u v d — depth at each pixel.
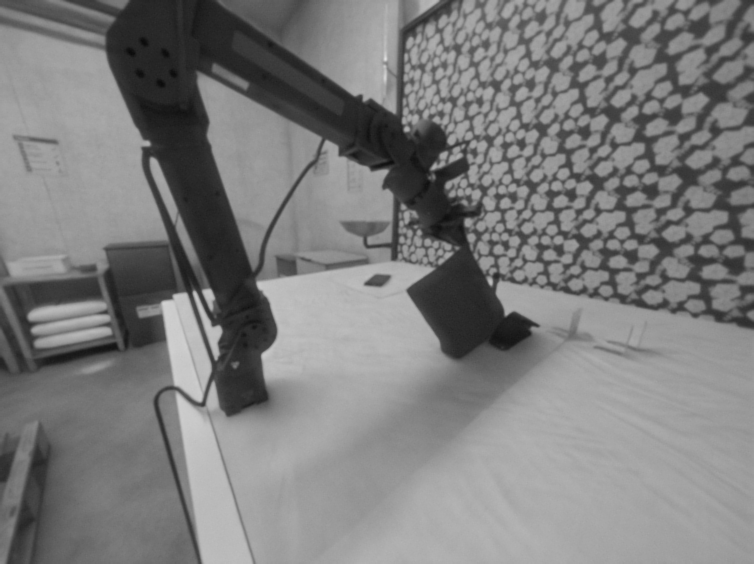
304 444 0.291
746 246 0.562
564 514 0.223
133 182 2.217
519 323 0.507
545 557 0.195
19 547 0.842
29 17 1.734
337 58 1.995
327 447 0.287
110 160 2.106
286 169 2.947
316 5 2.083
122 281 1.989
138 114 0.224
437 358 0.463
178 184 0.251
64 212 2.022
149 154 0.236
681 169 0.611
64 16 1.709
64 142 1.943
